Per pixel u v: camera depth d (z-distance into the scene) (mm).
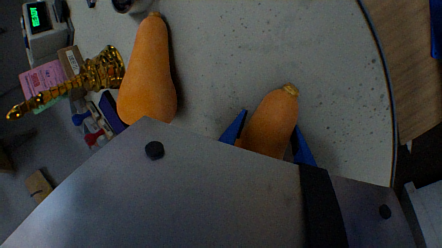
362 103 89
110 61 178
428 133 473
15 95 246
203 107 163
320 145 123
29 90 156
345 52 80
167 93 133
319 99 106
